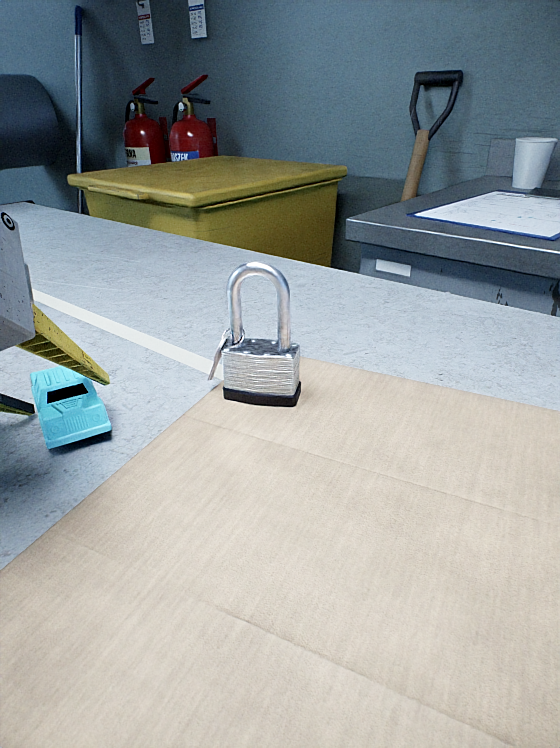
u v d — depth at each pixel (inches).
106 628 7.95
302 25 53.18
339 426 12.69
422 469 11.19
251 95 60.97
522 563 8.92
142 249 28.35
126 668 7.39
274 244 47.21
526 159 38.48
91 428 12.07
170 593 8.49
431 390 14.15
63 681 7.23
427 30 45.42
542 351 16.50
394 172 52.63
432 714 6.78
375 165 53.75
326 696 7.00
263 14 55.72
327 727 6.66
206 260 26.26
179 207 39.71
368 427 12.63
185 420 13.03
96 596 8.46
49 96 90.31
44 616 8.15
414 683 7.14
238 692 7.06
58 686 7.17
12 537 9.83
